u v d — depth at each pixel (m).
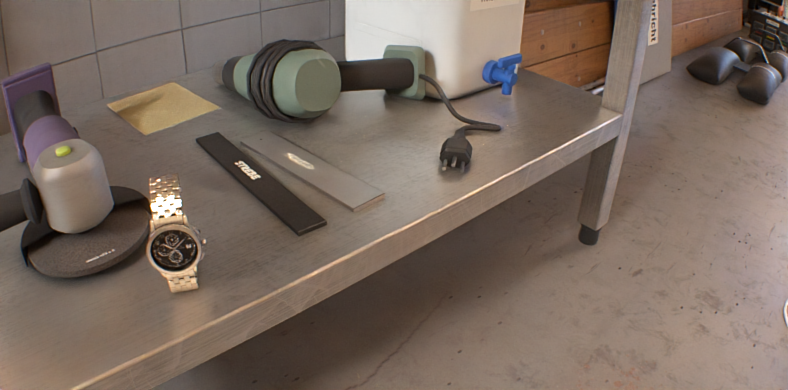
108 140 0.655
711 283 0.822
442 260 0.866
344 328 0.734
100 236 0.454
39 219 0.417
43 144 0.450
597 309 0.775
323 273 0.465
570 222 0.966
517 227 0.949
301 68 0.621
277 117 0.675
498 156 0.645
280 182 0.579
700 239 0.929
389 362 0.686
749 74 1.604
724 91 1.656
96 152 0.440
